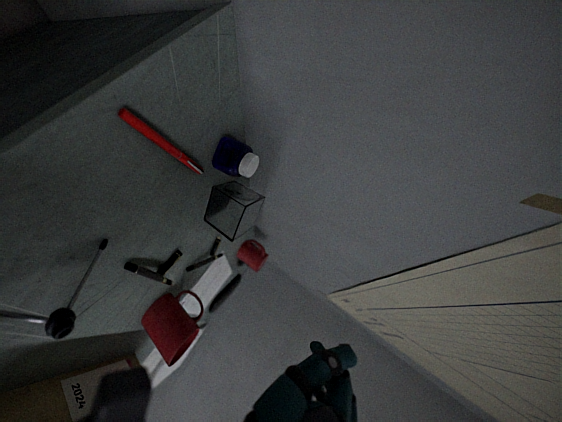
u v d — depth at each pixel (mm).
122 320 318
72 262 191
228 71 226
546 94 121
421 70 149
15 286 161
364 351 768
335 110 216
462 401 626
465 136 160
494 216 188
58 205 155
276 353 827
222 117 259
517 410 423
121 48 201
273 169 383
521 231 182
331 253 481
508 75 125
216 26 185
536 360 279
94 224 189
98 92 139
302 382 141
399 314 465
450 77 142
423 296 350
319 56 188
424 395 673
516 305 238
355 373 741
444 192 202
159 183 229
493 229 197
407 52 147
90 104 139
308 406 133
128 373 98
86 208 175
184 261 390
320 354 158
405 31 141
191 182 277
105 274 235
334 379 155
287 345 833
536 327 241
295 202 418
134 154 185
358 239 363
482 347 341
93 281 226
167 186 243
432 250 267
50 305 196
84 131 144
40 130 125
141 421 90
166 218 273
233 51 217
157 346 338
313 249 537
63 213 161
